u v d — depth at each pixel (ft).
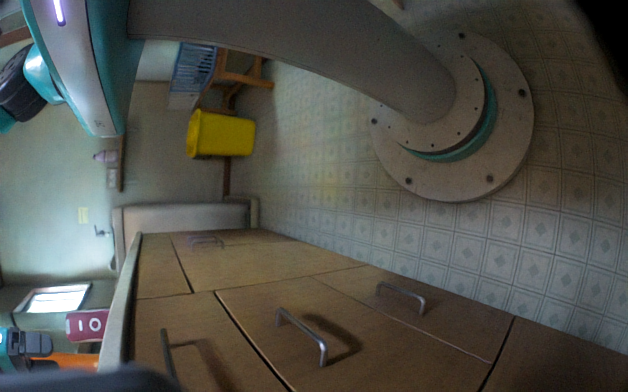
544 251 1.109
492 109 1.144
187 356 0.863
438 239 1.993
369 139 2.593
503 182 1.298
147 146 5.478
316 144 3.441
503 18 0.820
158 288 1.491
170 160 5.914
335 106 3.000
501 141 1.239
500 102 1.151
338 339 1.069
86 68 0.443
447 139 1.412
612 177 0.456
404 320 1.231
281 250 2.794
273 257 2.475
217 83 5.818
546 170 1.023
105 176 5.022
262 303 1.424
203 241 2.576
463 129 1.284
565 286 0.924
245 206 5.349
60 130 3.933
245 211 5.336
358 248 2.909
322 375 0.820
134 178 5.484
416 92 1.156
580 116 0.601
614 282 0.482
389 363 0.871
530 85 0.928
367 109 2.543
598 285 0.633
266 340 1.043
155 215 4.319
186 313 1.215
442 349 0.922
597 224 0.652
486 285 1.577
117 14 0.346
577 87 0.516
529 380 0.546
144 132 5.334
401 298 1.536
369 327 1.173
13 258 3.637
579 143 0.689
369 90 1.183
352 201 2.939
